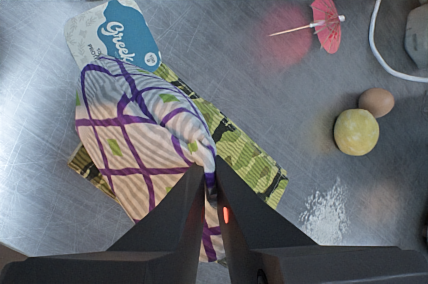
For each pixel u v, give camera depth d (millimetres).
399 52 540
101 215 285
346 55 456
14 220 247
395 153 534
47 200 261
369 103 439
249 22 364
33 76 253
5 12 239
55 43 261
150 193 149
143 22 247
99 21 230
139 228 80
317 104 424
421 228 602
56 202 265
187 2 324
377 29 502
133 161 147
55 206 264
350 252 51
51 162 263
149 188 149
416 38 530
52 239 263
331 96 438
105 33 233
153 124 134
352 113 418
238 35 357
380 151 507
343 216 459
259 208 88
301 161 410
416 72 576
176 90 170
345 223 462
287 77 395
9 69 243
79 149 271
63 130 267
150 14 304
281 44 390
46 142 260
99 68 152
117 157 155
